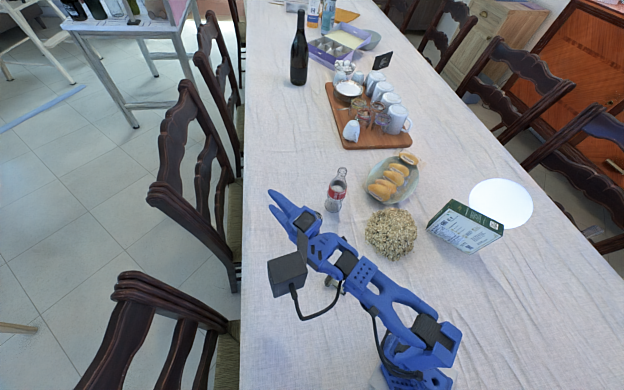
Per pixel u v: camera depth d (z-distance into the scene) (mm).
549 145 984
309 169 811
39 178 1574
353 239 667
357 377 484
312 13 1480
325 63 1240
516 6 2095
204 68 882
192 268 1306
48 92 2114
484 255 669
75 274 1242
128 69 2432
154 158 1753
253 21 1489
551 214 749
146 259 1315
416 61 1334
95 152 1744
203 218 659
